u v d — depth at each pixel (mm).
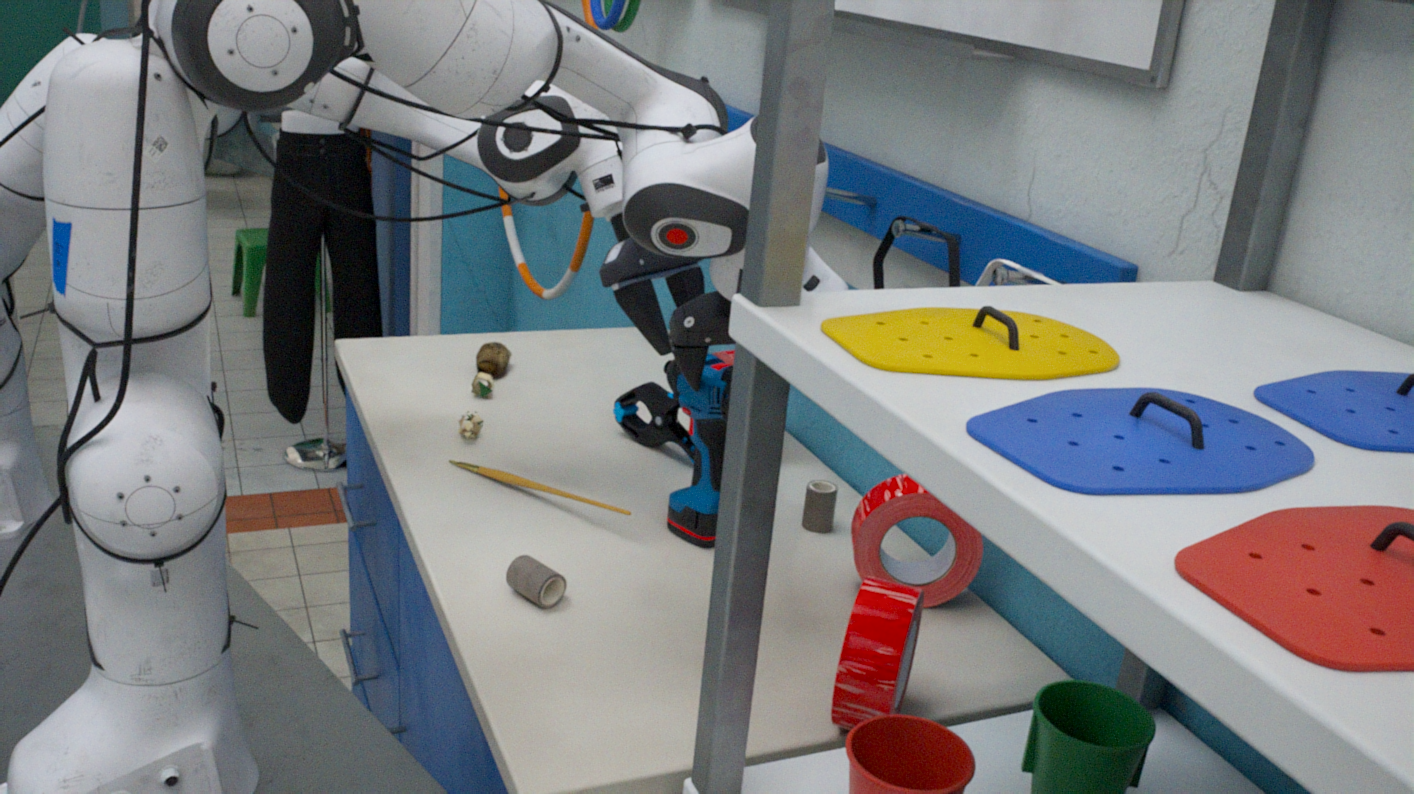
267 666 1260
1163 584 470
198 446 880
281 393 3374
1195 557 485
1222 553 491
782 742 1051
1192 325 828
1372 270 867
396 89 1370
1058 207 1178
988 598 1321
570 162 1326
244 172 7036
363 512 1804
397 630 1571
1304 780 402
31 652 1240
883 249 1341
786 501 1505
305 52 821
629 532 1392
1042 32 1157
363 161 3272
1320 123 899
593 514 1426
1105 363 716
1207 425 633
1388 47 842
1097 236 1130
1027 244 1187
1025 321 784
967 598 1317
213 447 904
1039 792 921
